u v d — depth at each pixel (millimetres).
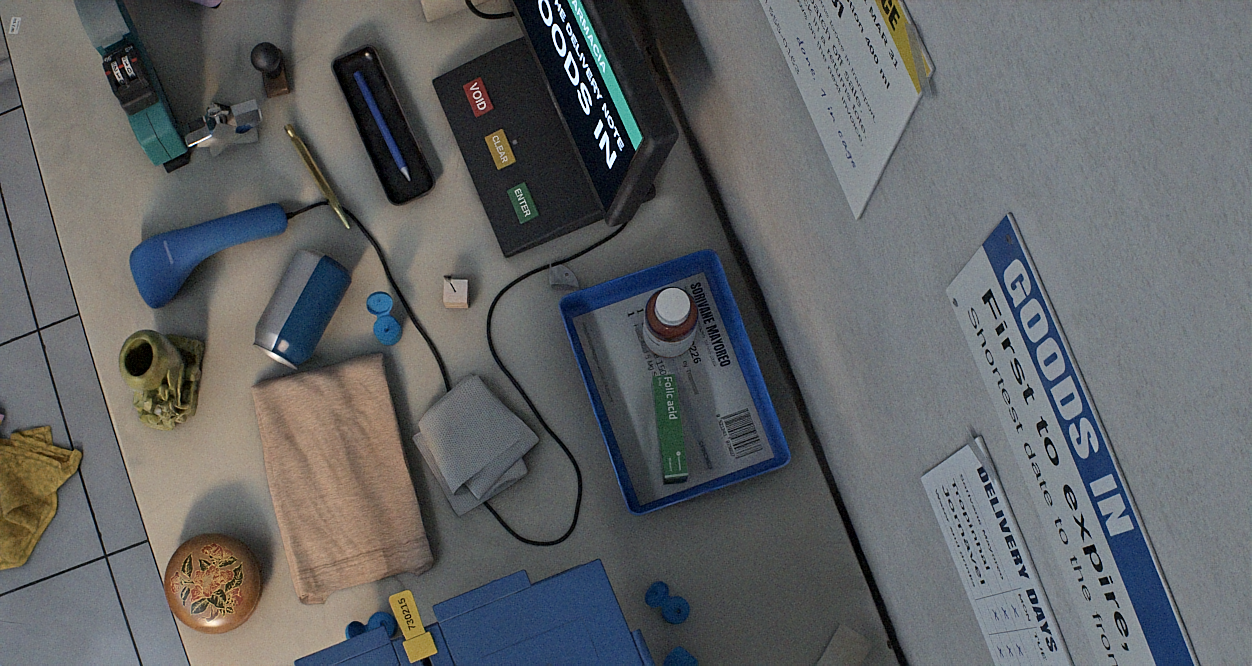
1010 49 764
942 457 1187
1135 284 719
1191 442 717
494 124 1700
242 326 1677
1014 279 875
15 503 2482
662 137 1414
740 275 1692
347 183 1711
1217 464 695
